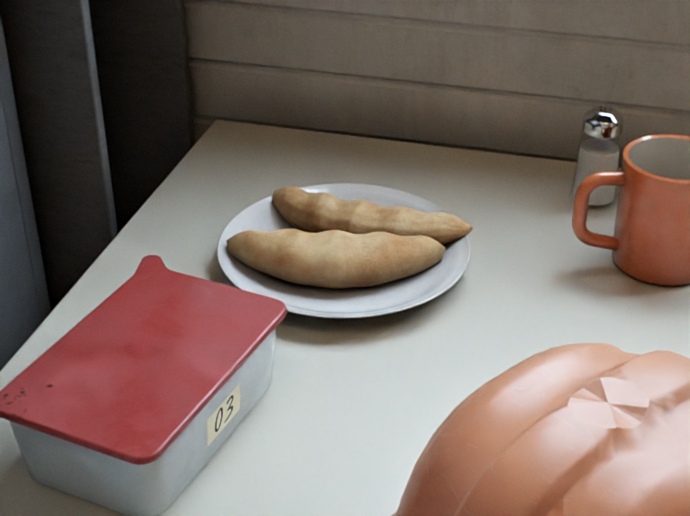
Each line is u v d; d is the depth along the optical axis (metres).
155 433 0.642
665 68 1.014
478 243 0.934
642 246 0.865
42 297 1.029
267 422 0.744
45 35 0.920
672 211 0.839
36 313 1.022
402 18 1.057
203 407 0.667
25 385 0.678
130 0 1.096
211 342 0.714
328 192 0.972
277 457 0.716
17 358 0.803
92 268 0.903
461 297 0.867
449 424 0.563
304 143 1.089
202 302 0.752
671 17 0.989
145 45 1.118
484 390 0.571
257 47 1.111
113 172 1.209
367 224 0.895
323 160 1.059
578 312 0.850
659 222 0.847
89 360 0.699
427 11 1.046
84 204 1.000
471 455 0.539
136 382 0.681
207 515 0.673
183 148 1.169
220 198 0.999
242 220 0.931
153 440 0.637
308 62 1.105
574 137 1.072
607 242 0.888
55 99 0.950
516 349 0.811
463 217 0.970
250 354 0.710
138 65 1.132
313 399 0.764
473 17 1.037
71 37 0.915
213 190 1.011
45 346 0.815
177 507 0.679
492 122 1.087
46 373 0.688
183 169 1.045
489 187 1.015
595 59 1.027
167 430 0.644
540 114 1.069
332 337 0.824
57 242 1.032
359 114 1.120
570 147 1.079
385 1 1.051
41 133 0.972
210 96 1.154
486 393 0.567
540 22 1.023
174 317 0.738
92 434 0.641
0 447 0.724
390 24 1.063
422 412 0.753
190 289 0.765
